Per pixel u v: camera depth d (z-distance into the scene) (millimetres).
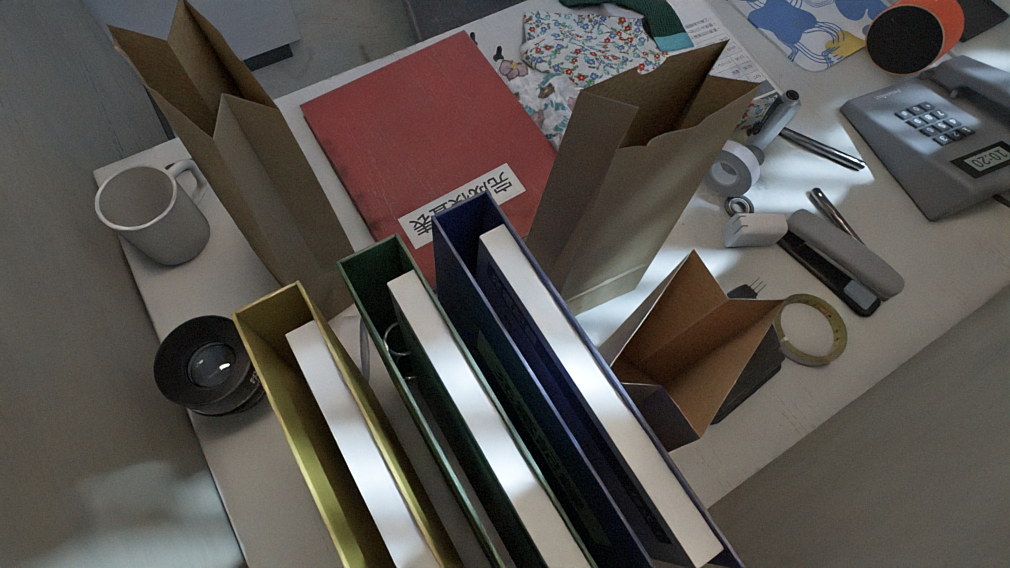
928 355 606
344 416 287
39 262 446
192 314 613
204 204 668
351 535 297
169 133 1476
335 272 566
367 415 284
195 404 486
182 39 371
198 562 445
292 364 403
